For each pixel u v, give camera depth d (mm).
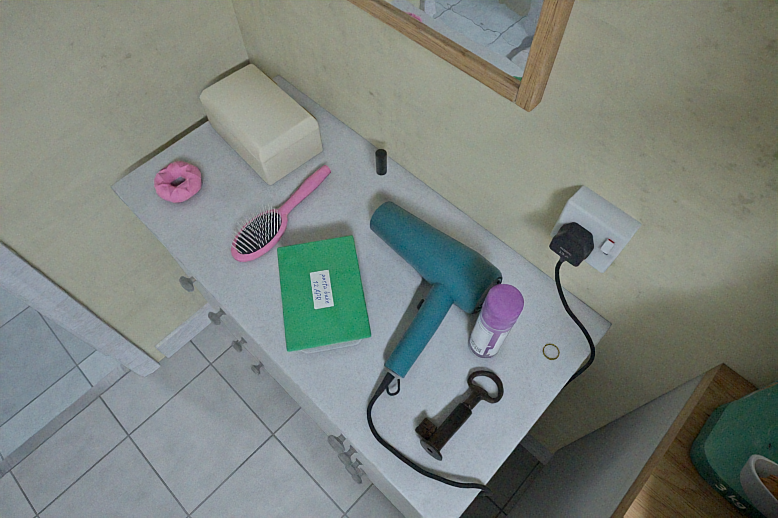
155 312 1420
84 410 1512
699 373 702
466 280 723
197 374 1568
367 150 946
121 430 1484
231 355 1598
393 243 796
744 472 507
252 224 842
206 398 1531
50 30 775
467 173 795
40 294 1059
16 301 1690
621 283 699
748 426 497
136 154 1044
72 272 1108
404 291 803
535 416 707
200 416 1505
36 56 783
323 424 1173
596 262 655
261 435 1478
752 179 465
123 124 977
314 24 829
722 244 536
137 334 1420
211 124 965
